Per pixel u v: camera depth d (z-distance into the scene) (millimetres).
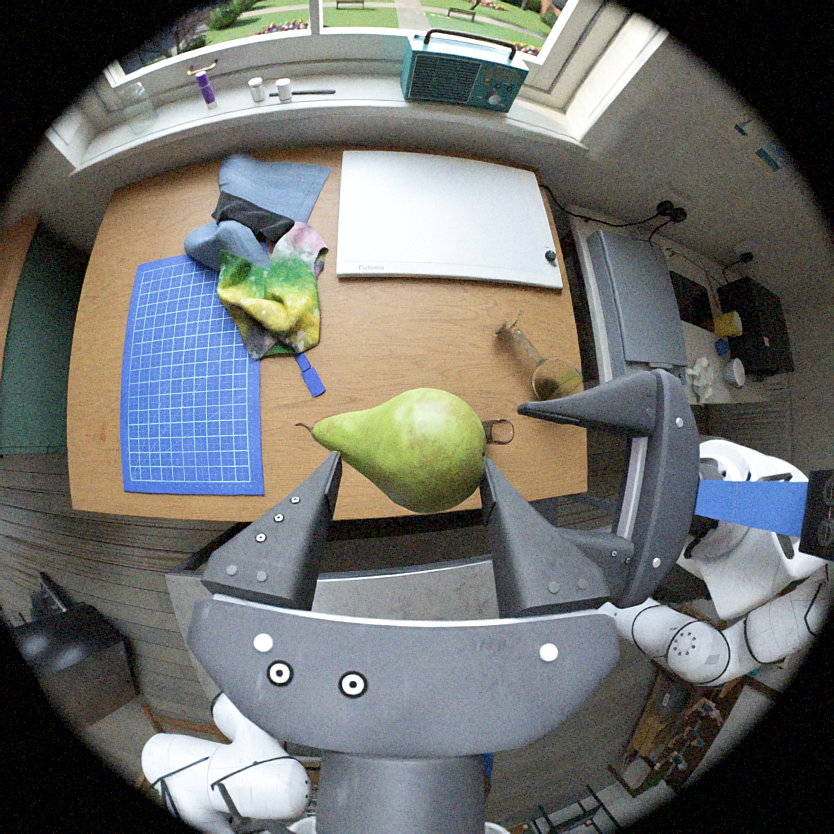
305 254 500
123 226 443
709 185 495
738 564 120
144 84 282
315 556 118
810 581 716
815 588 177
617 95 334
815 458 838
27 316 428
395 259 510
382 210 511
